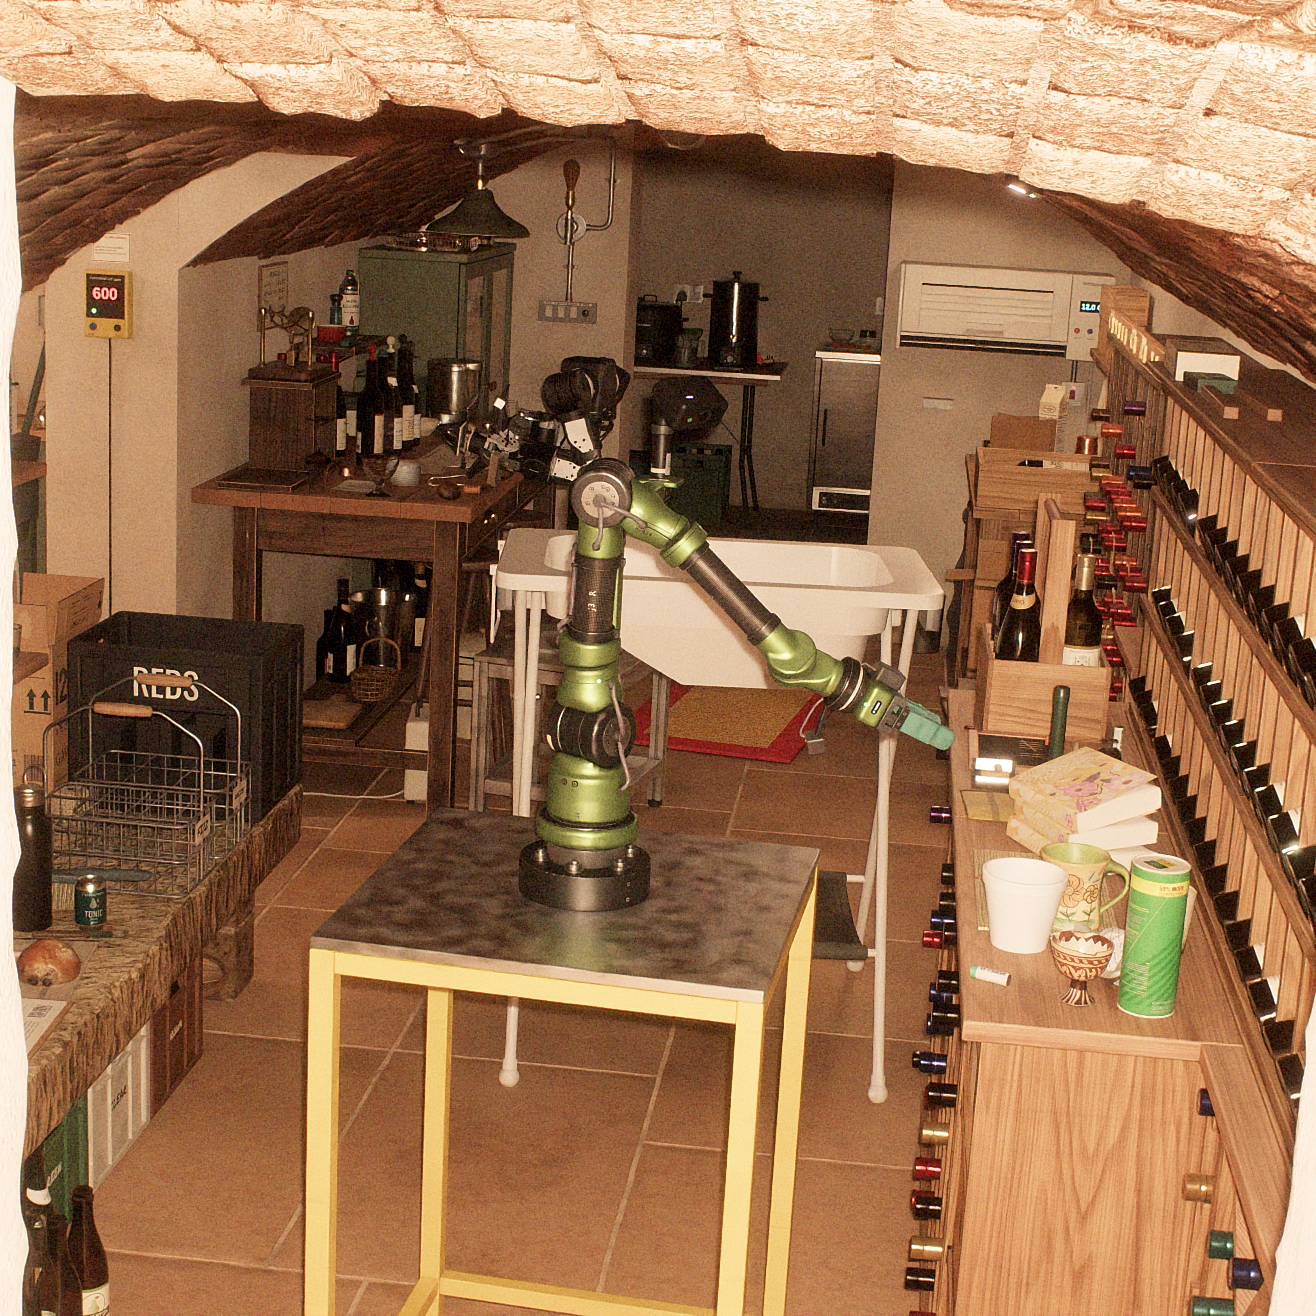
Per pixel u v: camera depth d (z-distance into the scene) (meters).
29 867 3.705
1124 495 4.850
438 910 2.759
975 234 7.957
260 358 5.972
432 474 6.174
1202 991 2.633
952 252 7.981
